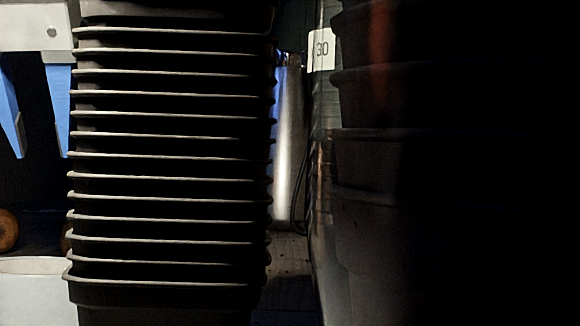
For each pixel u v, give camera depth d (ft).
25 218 5.010
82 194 1.265
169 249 1.265
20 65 8.936
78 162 1.280
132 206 1.263
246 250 1.280
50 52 1.945
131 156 1.253
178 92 1.266
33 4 1.826
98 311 1.277
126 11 1.257
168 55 1.254
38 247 3.786
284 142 4.773
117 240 1.252
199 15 1.264
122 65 1.258
